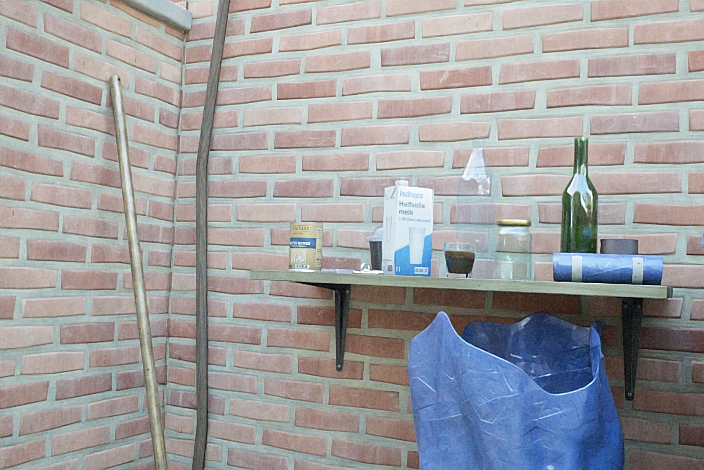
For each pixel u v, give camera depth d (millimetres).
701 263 1504
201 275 1991
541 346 1485
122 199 1899
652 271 1321
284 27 1978
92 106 1804
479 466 1245
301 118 1936
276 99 1976
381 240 1639
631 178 1571
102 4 1826
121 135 1811
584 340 1433
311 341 1875
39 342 1665
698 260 1506
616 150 1590
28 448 1640
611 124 1596
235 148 2016
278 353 1918
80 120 1766
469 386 1215
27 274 1633
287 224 1932
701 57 1527
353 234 1843
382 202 1820
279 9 1990
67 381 1740
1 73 1561
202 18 2101
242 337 1964
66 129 1731
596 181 1602
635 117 1575
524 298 1653
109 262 1868
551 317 1460
